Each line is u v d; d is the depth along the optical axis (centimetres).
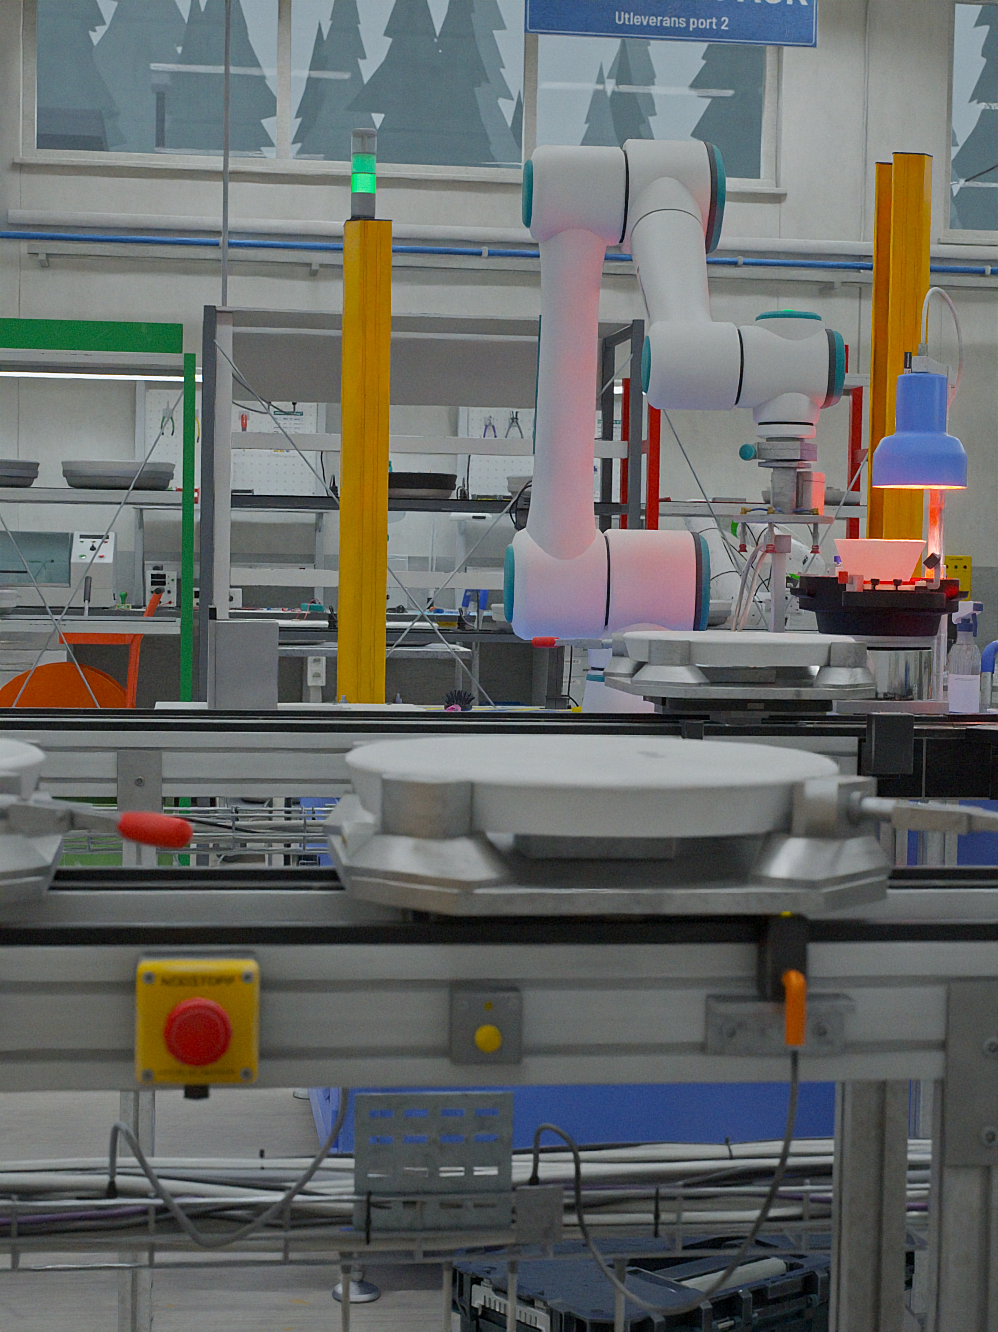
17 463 661.2
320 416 1029.4
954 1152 146.3
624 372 1056.3
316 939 140.4
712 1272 278.2
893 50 1065.9
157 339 697.4
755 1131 354.3
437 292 1042.7
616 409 1049.5
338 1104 349.4
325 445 664.7
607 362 718.0
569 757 153.1
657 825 140.6
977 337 1078.3
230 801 859.6
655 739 170.1
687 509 676.9
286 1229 169.1
